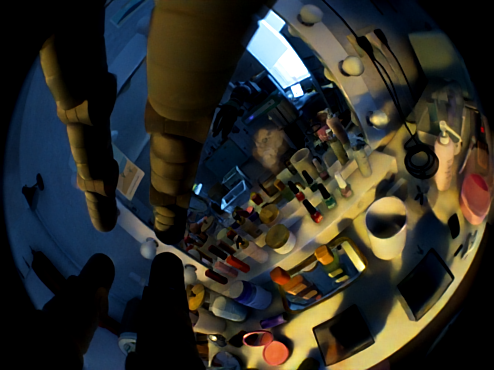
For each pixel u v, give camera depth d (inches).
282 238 12.71
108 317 17.23
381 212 8.81
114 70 7.55
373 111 11.50
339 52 9.08
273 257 14.23
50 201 12.40
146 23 5.13
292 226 15.52
